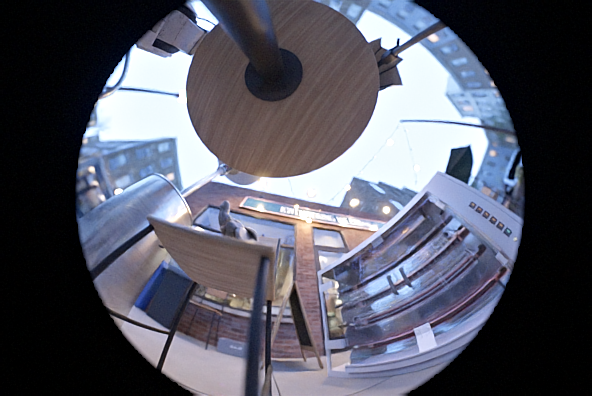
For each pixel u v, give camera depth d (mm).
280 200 4148
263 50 127
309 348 673
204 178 920
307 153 387
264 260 207
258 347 79
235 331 958
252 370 51
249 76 255
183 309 243
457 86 5334
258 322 109
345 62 240
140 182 344
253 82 266
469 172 1599
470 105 5468
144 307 500
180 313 224
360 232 3580
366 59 227
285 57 231
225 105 300
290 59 235
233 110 311
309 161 401
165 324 486
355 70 251
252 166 406
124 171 5202
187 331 653
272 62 173
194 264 263
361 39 189
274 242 686
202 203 2923
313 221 3512
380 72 638
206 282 332
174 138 11132
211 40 169
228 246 206
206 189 3543
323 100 306
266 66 180
